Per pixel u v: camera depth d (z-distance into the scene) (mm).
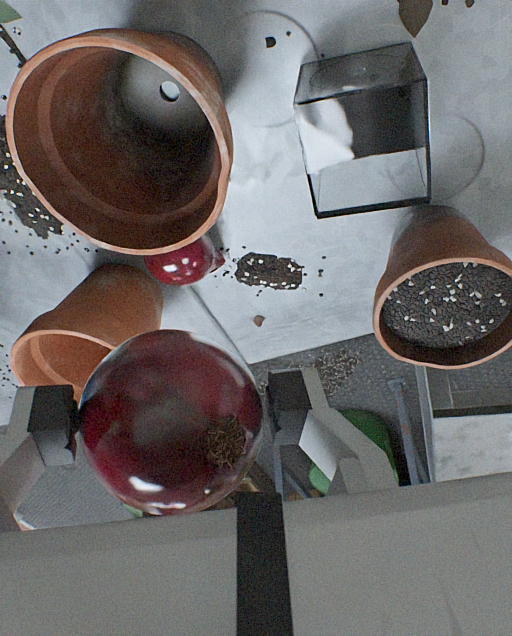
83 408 142
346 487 121
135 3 319
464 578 99
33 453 128
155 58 230
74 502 3078
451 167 371
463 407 633
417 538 105
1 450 119
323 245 435
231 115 365
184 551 98
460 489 115
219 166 290
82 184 316
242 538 99
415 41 315
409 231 372
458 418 622
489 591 98
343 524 105
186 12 320
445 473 714
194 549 99
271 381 148
